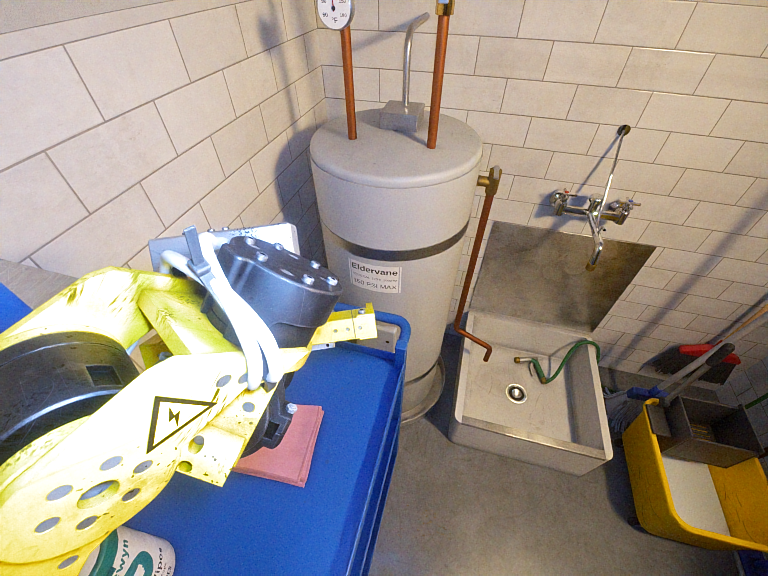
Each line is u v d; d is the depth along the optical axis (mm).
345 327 269
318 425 699
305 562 551
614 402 1527
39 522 99
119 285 146
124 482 117
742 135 915
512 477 1402
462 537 1259
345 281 995
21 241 418
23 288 277
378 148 790
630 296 1403
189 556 555
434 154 770
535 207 1242
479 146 807
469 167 758
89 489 116
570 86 952
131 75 512
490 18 893
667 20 799
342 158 761
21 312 217
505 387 1645
